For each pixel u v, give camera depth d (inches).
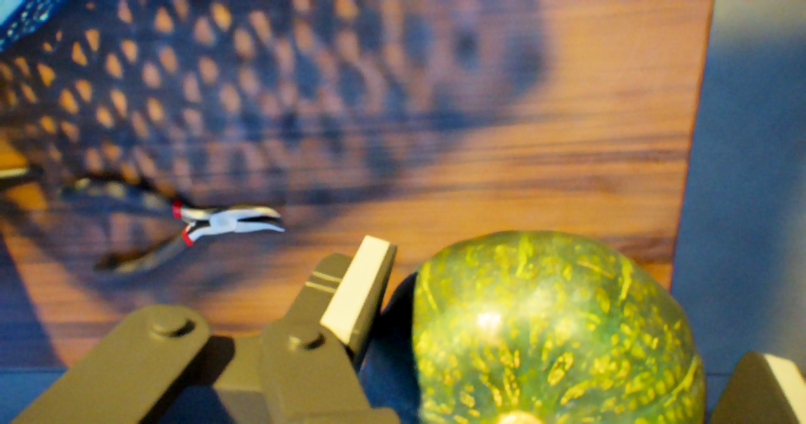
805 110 44.01
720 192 47.49
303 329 4.15
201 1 13.69
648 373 5.16
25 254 17.51
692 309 52.80
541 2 13.06
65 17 14.14
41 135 15.65
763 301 51.80
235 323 18.08
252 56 14.17
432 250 16.26
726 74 43.28
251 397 4.01
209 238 16.71
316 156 15.24
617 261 5.70
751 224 48.55
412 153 14.96
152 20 13.99
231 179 15.77
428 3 13.27
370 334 5.51
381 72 14.07
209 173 15.74
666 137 14.23
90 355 3.66
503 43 13.53
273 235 16.48
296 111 14.71
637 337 5.19
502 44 13.54
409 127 14.65
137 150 15.61
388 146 14.93
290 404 3.66
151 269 16.82
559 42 13.42
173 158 15.62
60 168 16.06
